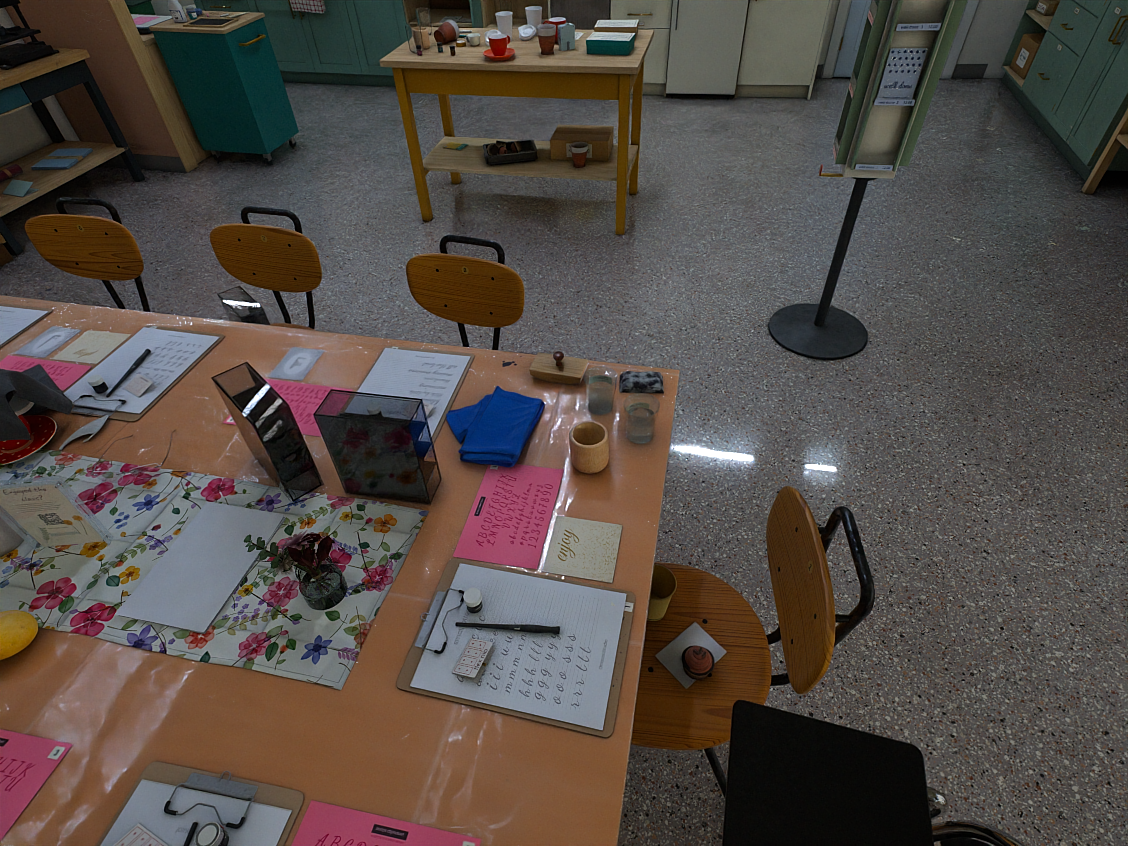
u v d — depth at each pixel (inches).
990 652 70.98
